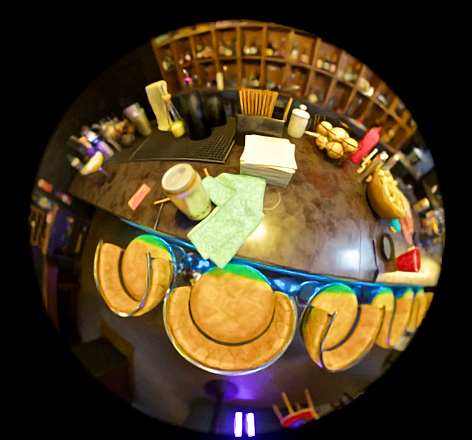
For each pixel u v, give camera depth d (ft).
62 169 2.200
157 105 1.005
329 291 1.456
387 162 0.802
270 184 0.995
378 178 0.685
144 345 3.015
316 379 2.206
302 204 0.930
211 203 0.953
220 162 1.057
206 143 1.187
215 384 2.450
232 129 1.268
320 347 0.776
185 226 0.900
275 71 2.953
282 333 0.949
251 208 0.853
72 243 3.921
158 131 1.416
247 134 1.004
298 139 1.226
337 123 3.529
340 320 1.242
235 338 1.287
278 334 1.001
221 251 0.823
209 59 2.304
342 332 1.158
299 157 1.110
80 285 3.634
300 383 2.260
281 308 1.141
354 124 2.986
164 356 2.922
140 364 2.555
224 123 1.279
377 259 0.735
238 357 0.946
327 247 0.812
